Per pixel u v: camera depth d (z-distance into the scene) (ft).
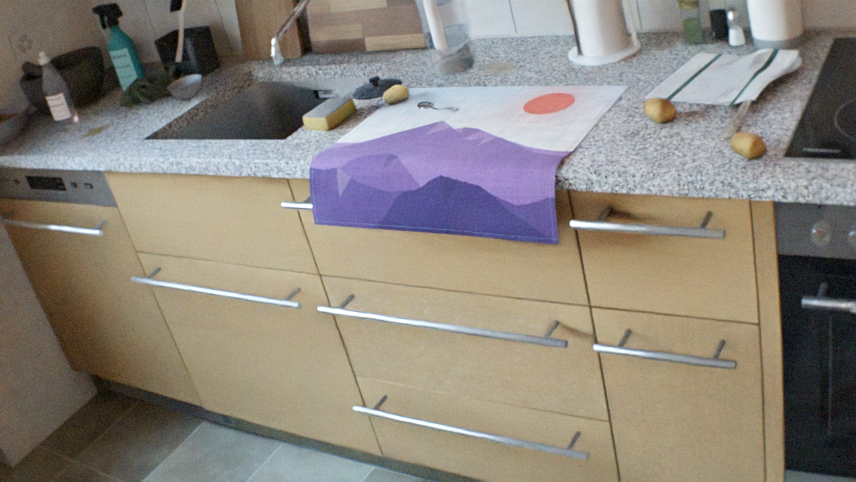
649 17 6.306
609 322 5.277
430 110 6.021
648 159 4.674
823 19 5.617
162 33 9.044
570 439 5.932
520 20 6.875
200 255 7.084
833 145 4.270
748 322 4.780
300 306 6.423
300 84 7.795
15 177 8.114
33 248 8.585
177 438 8.694
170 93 8.043
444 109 5.882
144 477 8.268
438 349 6.166
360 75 7.384
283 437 8.241
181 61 8.220
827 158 4.178
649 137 4.892
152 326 8.033
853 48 5.227
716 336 4.919
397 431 6.871
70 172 7.534
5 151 7.961
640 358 5.285
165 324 7.891
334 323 6.614
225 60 8.526
